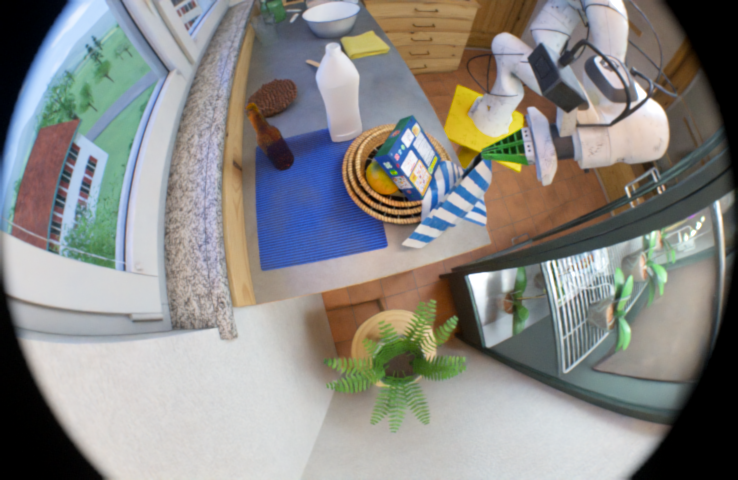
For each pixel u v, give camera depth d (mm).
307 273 506
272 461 259
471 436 354
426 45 1427
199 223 392
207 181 419
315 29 714
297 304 841
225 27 655
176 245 380
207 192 411
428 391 688
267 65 725
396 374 536
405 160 427
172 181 424
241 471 172
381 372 517
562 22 287
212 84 518
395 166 415
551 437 208
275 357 513
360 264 511
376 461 351
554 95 149
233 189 514
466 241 520
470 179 368
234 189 520
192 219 395
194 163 435
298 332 748
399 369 539
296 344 689
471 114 804
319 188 561
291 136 613
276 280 502
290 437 376
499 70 553
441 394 634
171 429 122
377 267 508
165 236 385
